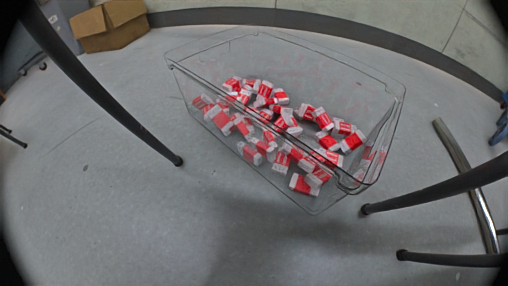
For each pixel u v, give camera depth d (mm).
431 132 455
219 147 400
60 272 189
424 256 192
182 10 937
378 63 737
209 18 973
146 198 316
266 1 844
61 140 401
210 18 972
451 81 763
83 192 308
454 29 607
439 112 530
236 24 988
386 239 272
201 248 268
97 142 400
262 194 333
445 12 563
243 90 480
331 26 889
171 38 869
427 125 475
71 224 258
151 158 376
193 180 347
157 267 241
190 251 263
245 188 340
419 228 277
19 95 667
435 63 835
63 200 287
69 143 395
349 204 320
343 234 284
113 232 266
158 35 928
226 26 972
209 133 425
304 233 288
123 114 176
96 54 846
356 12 781
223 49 738
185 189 334
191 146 400
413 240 264
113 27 725
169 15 968
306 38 863
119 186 327
